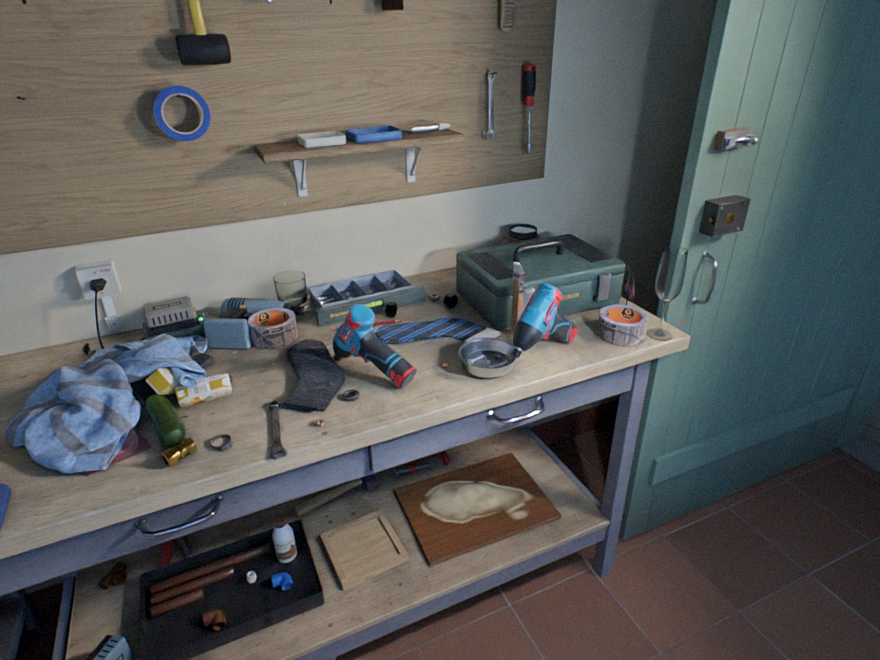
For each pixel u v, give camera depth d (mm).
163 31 1187
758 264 1545
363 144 1332
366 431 1060
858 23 1312
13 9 1080
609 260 1463
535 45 1540
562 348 1307
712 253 1447
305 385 1164
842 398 2056
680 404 1679
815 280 1691
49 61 1133
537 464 1879
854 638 1602
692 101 1868
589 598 1719
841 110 1416
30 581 967
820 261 1660
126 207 1297
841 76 1364
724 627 1632
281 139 1372
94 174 1245
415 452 1212
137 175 1279
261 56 1280
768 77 1269
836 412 2120
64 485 952
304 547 1600
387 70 1406
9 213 1212
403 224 1622
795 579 1766
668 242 2106
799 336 1788
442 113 1513
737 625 1637
